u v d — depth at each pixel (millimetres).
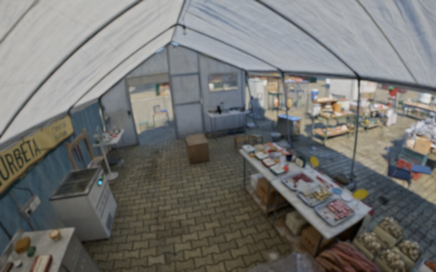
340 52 1901
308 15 1470
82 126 3559
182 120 5754
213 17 2244
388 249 1045
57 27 765
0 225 1079
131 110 5097
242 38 2686
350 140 4882
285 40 2190
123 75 4719
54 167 2315
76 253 1258
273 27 1971
